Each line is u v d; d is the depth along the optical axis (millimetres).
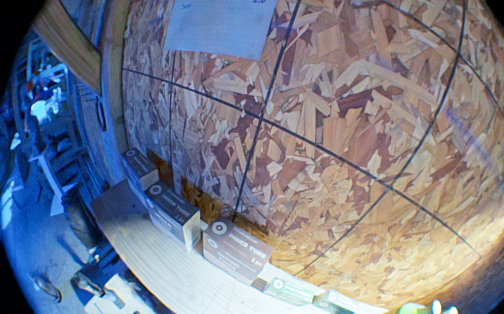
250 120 238
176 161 371
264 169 267
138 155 375
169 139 347
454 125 113
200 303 268
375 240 234
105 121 391
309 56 166
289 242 325
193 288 290
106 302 362
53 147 1038
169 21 208
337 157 207
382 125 164
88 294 634
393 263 236
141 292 495
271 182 273
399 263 229
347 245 264
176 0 179
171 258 326
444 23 62
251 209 325
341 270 302
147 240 334
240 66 206
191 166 351
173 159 374
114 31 232
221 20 178
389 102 149
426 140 142
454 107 105
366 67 144
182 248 354
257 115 230
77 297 509
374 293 297
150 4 199
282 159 245
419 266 209
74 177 1453
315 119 198
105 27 210
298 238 308
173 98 286
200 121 281
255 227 348
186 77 251
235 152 277
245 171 286
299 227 293
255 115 231
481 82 62
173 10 191
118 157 472
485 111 72
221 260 316
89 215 1084
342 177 216
